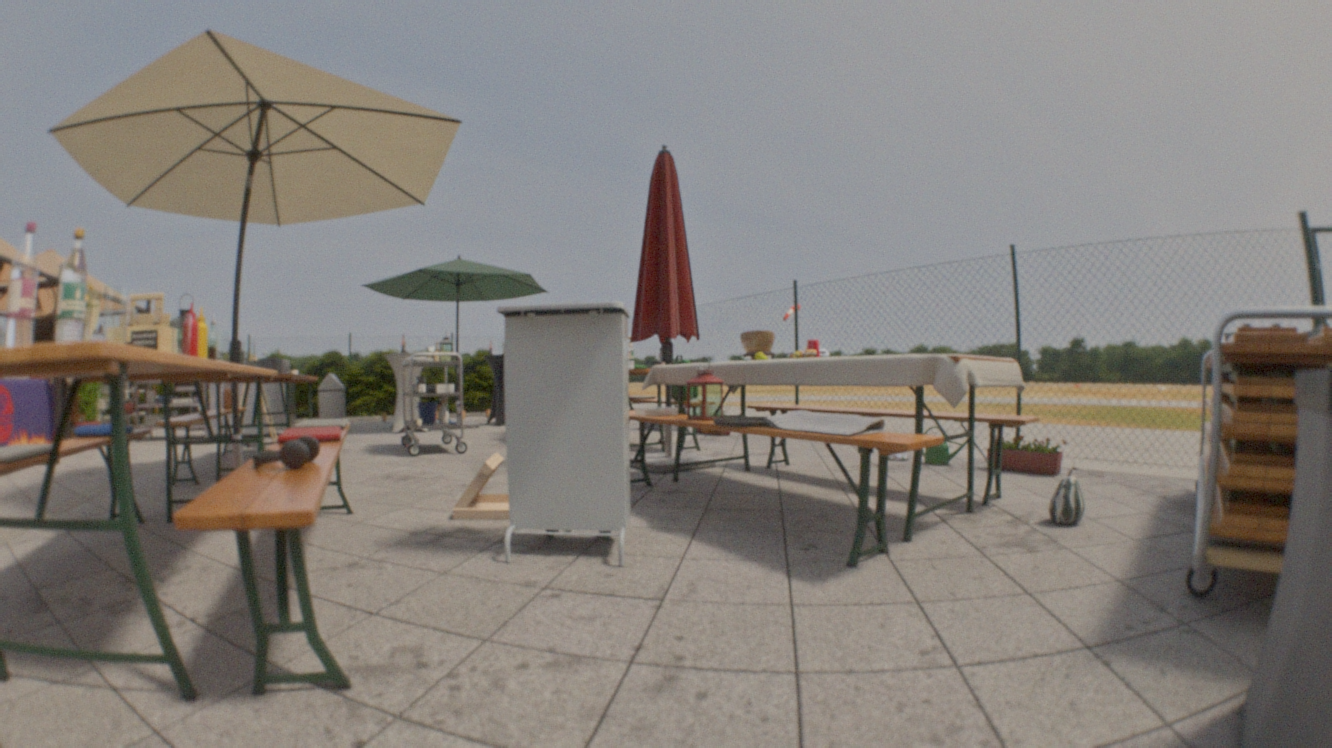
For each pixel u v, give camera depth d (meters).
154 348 1.079
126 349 0.629
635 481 3.341
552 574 1.783
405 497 2.918
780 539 2.153
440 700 0.959
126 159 1.966
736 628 1.350
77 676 0.590
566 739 0.864
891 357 2.015
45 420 3.310
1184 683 0.619
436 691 0.993
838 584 1.612
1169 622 0.878
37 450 0.903
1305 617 0.273
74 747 0.391
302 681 0.885
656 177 3.992
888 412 2.983
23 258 2.670
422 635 1.255
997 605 1.279
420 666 1.092
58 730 0.398
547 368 1.955
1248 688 0.438
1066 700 0.753
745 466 3.825
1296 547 0.374
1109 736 0.590
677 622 1.403
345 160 3.174
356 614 1.329
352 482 3.286
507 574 1.767
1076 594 1.223
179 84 1.581
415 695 0.965
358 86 1.968
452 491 3.136
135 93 1.401
